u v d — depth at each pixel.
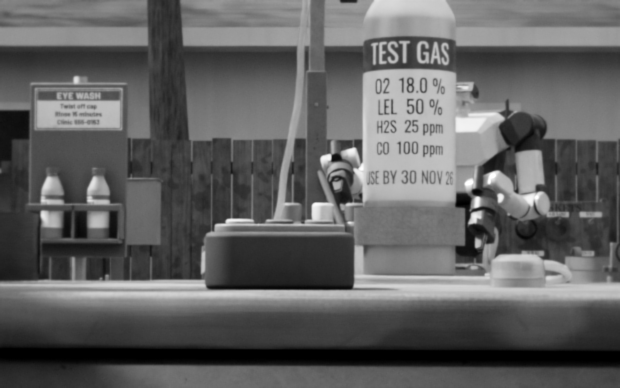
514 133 6.213
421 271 1.436
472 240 6.323
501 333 0.811
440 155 1.446
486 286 1.173
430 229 1.431
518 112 6.211
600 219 12.604
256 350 1.435
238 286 0.938
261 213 13.133
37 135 5.227
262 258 0.939
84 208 5.134
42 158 5.224
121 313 0.816
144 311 0.816
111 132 5.221
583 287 1.133
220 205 13.143
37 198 5.220
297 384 0.825
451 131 1.458
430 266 1.438
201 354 1.436
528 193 6.221
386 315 0.813
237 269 0.938
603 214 12.605
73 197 5.217
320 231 0.946
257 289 0.941
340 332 0.813
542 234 12.612
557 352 1.428
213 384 0.826
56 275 13.158
